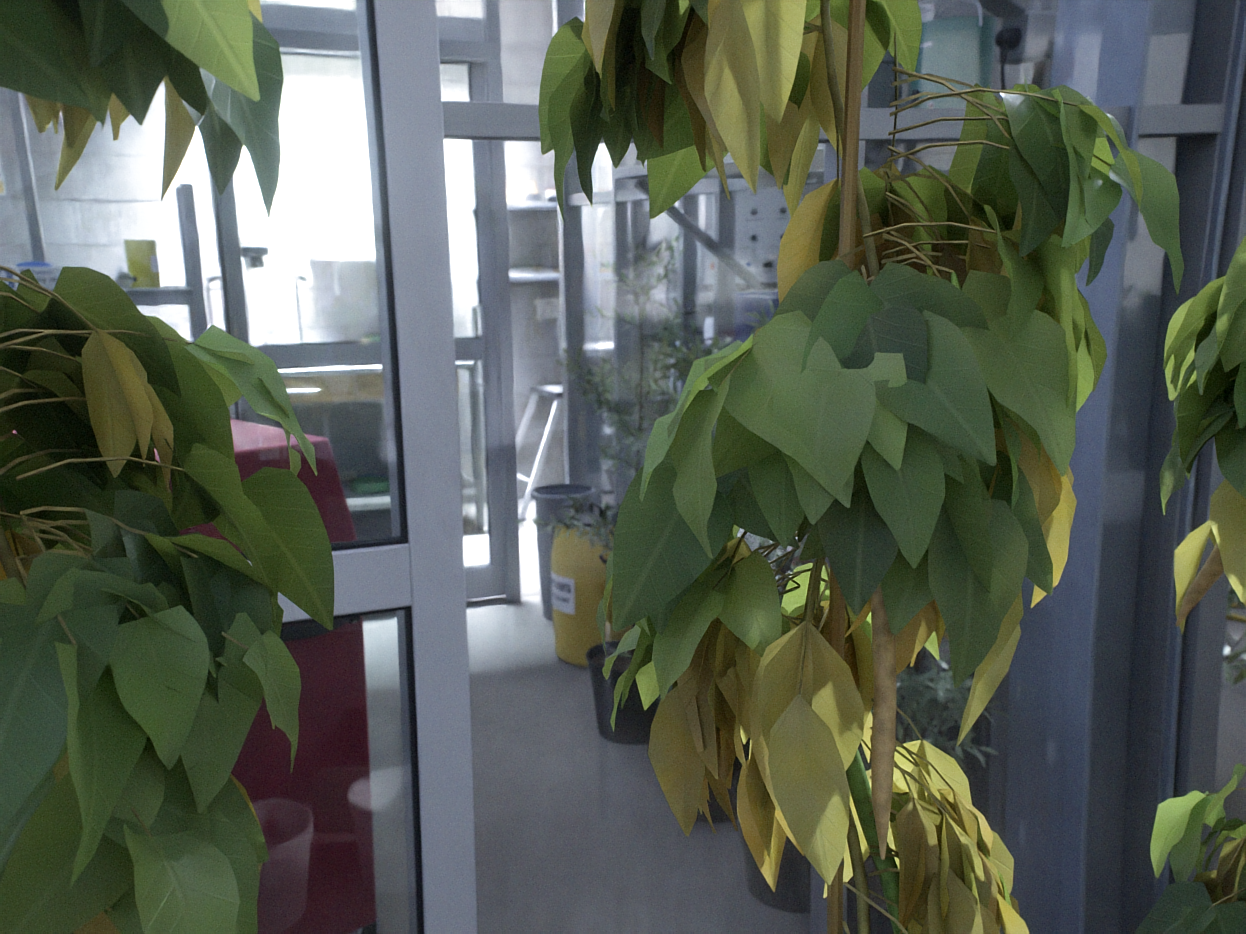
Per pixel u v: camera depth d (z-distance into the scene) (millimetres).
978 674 460
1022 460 461
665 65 455
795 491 426
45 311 458
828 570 548
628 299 4219
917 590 428
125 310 452
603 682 3424
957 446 404
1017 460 456
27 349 434
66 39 328
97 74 332
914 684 2051
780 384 409
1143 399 2014
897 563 430
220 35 320
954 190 508
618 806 3088
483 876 2773
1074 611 1987
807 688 449
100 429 446
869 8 545
